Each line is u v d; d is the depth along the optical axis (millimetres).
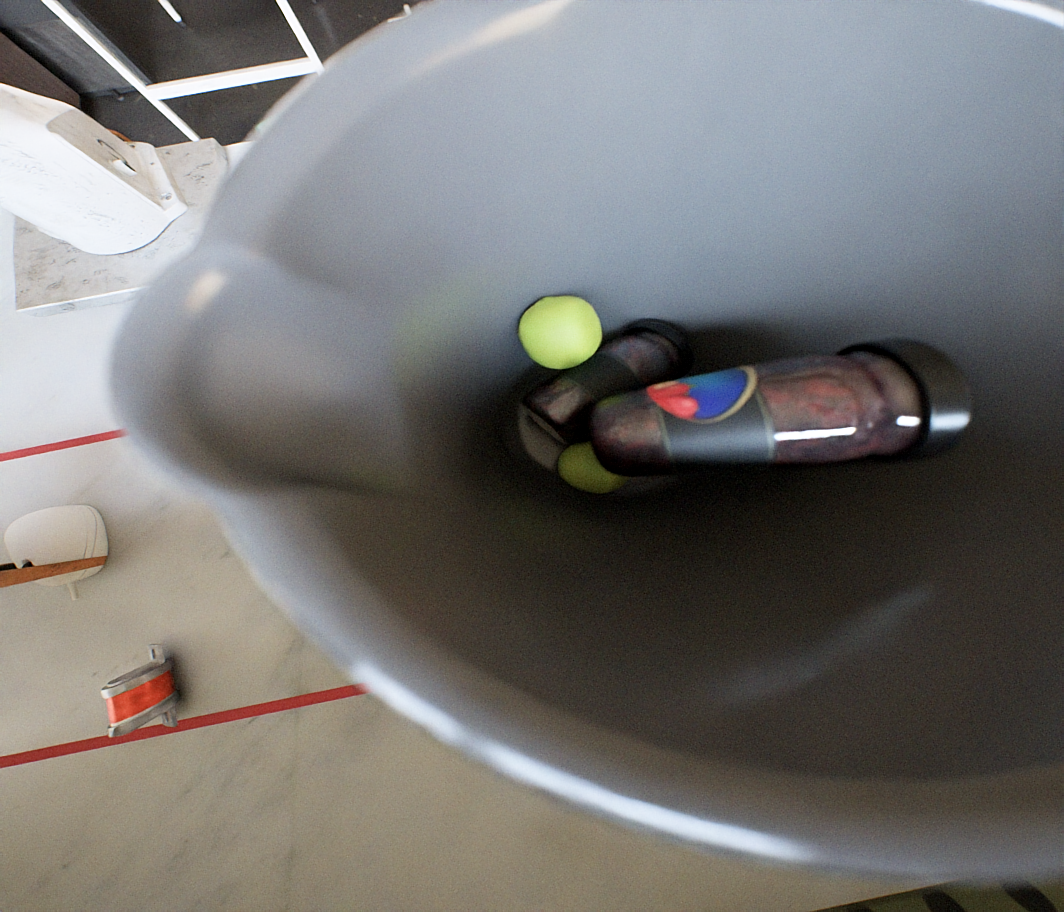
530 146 121
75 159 276
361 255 105
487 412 257
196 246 70
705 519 195
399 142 96
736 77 111
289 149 78
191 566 293
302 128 78
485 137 111
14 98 256
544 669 66
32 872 252
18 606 290
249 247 75
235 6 1596
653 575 132
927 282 138
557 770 51
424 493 111
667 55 105
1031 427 113
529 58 97
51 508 282
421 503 103
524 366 295
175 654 279
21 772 265
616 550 156
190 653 279
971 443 125
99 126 319
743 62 107
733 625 98
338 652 55
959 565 100
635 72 108
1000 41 91
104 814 258
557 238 170
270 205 77
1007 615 83
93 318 343
